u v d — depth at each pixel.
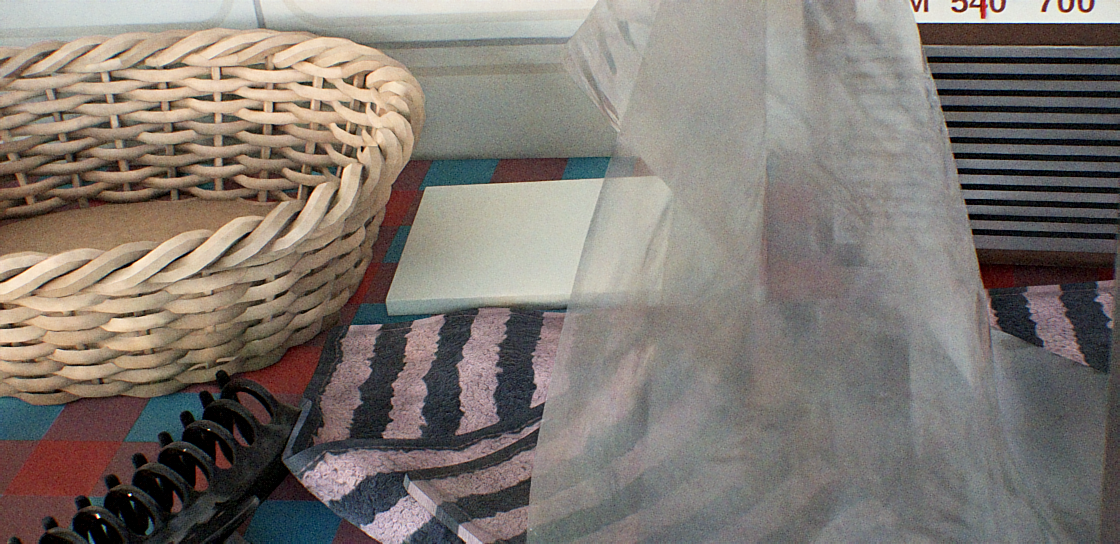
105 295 0.595
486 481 0.544
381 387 0.612
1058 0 0.582
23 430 0.623
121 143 0.754
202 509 0.528
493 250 0.685
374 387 0.612
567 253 0.677
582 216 0.701
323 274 0.627
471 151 0.783
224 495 0.535
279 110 0.788
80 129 0.756
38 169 0.756
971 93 0.604
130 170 0.797
